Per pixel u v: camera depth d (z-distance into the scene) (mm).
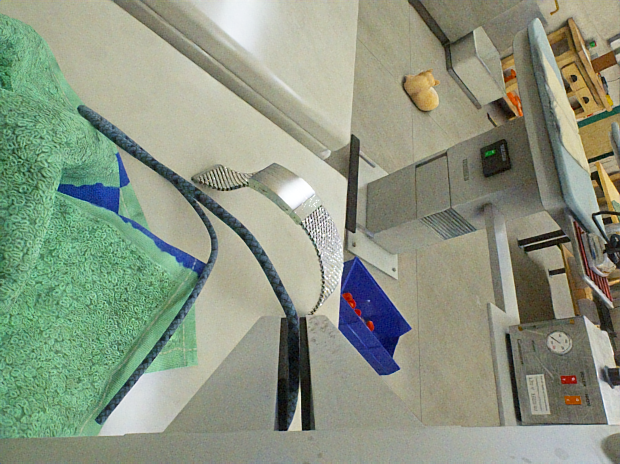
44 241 157
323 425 81
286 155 309
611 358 1381
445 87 3666
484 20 3659
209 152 258
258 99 343
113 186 184
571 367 1256
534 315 3613
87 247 164
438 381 2239
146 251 176
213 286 233
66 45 212
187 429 80
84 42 220
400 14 3394
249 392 92
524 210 1794
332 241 229
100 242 166
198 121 259
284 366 106
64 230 161
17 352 144
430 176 1980
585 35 4056
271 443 53
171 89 251
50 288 155
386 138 2611
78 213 164
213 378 97
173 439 53
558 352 1283
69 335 157
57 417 145
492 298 3074
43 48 185
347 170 2198
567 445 52
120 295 171
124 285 172
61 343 155
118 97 224
